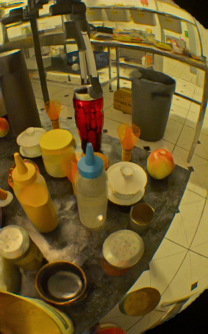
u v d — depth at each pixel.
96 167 0.292
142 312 0.532
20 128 0.632
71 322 0.215
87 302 0.268
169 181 0.466
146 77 1.476
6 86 0.526
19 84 0.531
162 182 0.468
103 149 0.595
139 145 1.544
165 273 0.737
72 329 0.194
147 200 0.435
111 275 0.310
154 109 1.311
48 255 0.360
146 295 0.660
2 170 0.574
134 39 1.127
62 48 3.811
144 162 0.532
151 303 0.569
